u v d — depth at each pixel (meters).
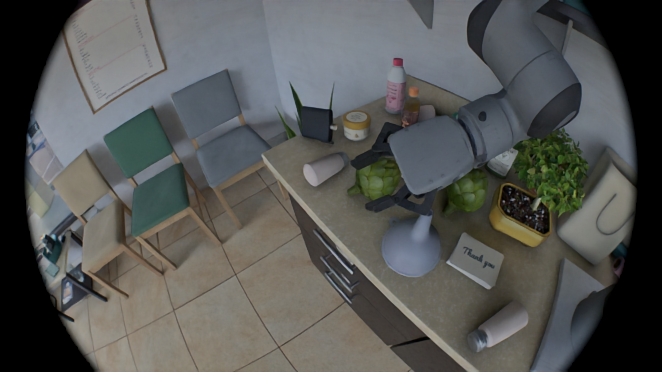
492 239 0.384
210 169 1.247
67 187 0.781
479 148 0.263
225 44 1.303
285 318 1.065
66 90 0.640
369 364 0.857
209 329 0.990
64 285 0.801
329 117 0.587
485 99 0.252
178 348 0.869
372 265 0.383
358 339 0.963
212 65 1.333
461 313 0.295
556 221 0.375
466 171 0.275
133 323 0.917
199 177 1.736
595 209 0.239
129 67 0.930
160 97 1.199
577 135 0.340
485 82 0.530
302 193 0.517
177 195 1.111
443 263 0.368
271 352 0.921
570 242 0.314
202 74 1.322
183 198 1.097
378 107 0.777
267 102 1.800
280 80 1.681
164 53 1.056
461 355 0.242
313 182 0.507
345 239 0.426
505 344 0.231
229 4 1.137
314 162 0.508
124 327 0.873
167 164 1.483
